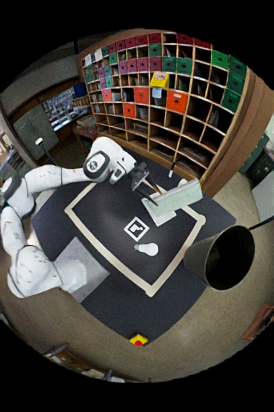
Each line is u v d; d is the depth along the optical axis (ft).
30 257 0.526
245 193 5.324
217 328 1.921
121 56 0.762
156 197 1.519
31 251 0.575
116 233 1.872
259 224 0.876
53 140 6.752
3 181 3.544
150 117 2.267
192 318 2.697
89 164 1.114
